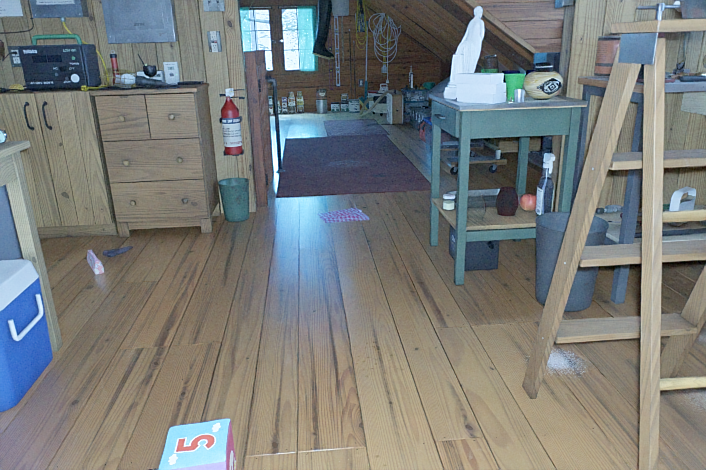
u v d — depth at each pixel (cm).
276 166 490.1
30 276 179.8
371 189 403.0
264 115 390.0
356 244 296.0
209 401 168.7
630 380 173.3
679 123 250.8
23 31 312.3
